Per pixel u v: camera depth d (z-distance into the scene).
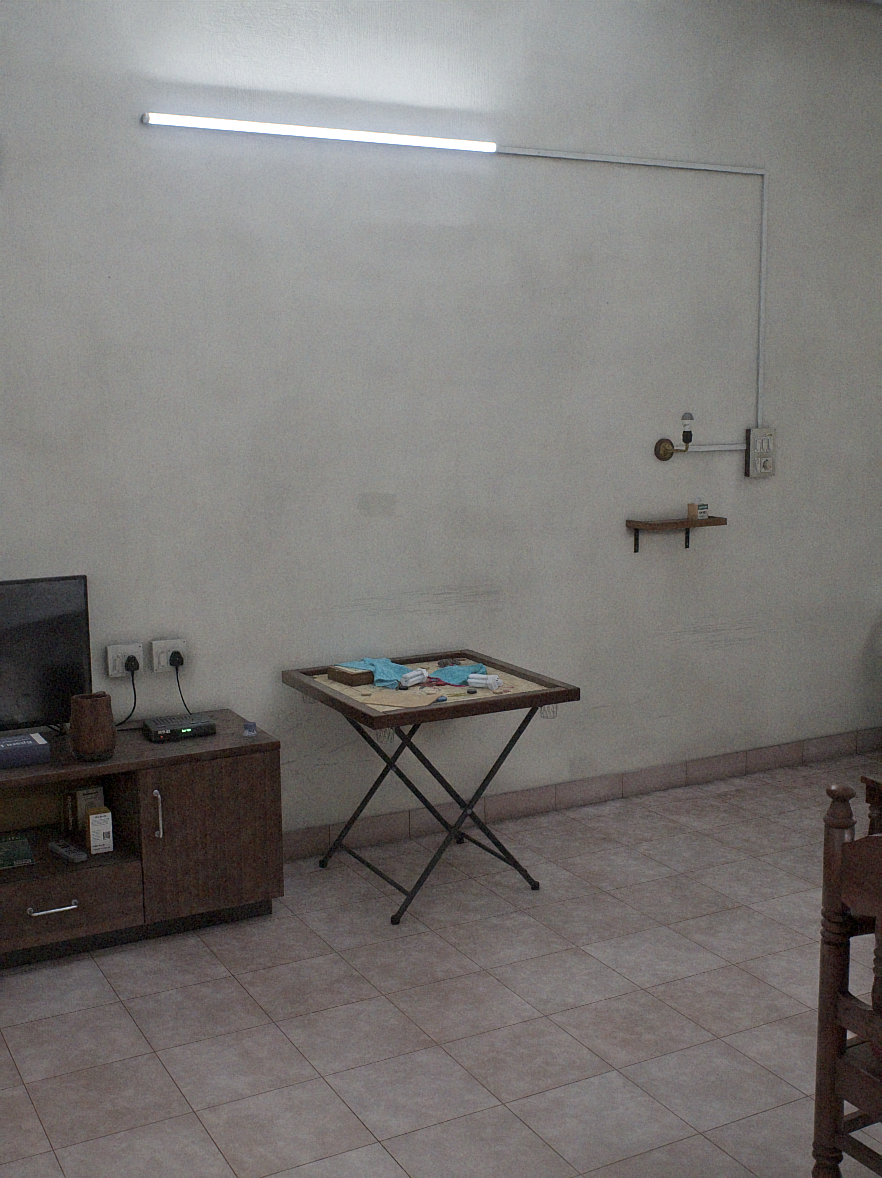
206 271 4.099
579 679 4.964
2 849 3.827
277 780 3.919
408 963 3.678
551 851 4.543
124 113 3.922
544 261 4.663
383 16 4.265
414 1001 3.452
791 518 5.360
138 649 4.115
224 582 4.255
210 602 4.241
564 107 4.622
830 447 5.410
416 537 4.563
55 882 3.642
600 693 5.019
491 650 4.765
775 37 5.015
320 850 4.530
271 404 4.253
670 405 5.002
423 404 4.510
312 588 4.403
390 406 4.453
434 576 4.615
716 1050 3.185
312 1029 3.308
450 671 4.275
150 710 4.193
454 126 4.433
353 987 3.535
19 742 3.701
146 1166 2.734
